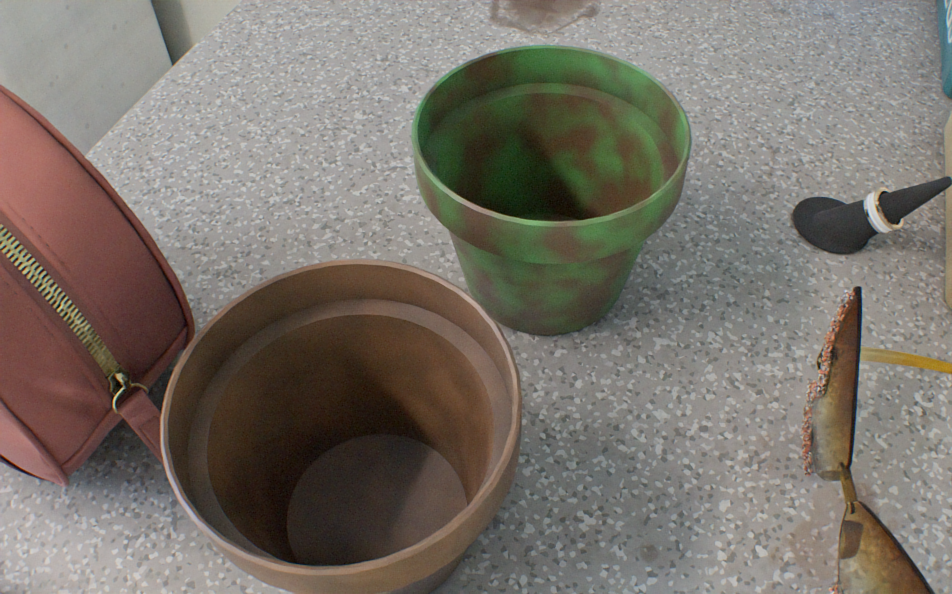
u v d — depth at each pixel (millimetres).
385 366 304
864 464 321
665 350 359
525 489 319
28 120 250
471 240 304
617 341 362
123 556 301
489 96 360
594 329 367
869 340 359
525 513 313
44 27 1295
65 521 310
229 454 270
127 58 1526
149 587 293
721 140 446
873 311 370
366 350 299
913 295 375
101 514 312
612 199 381
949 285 366
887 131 451
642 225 297
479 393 274
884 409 337
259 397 285
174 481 224
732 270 387
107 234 264
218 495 248
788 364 353
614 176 374
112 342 277
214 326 261
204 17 1649
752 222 406
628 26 517
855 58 497
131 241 272
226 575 297
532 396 346
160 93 485
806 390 344
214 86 487
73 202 255
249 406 281
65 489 319
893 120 458
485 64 349
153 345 297
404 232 406
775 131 451
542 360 357
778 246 396
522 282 326
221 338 267
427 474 319
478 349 275
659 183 332
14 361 241
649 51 499
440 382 296
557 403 343
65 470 282
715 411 339
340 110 467
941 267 386
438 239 402
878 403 339
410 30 517
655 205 294
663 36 510
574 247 292
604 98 359
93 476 323
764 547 300
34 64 1301
